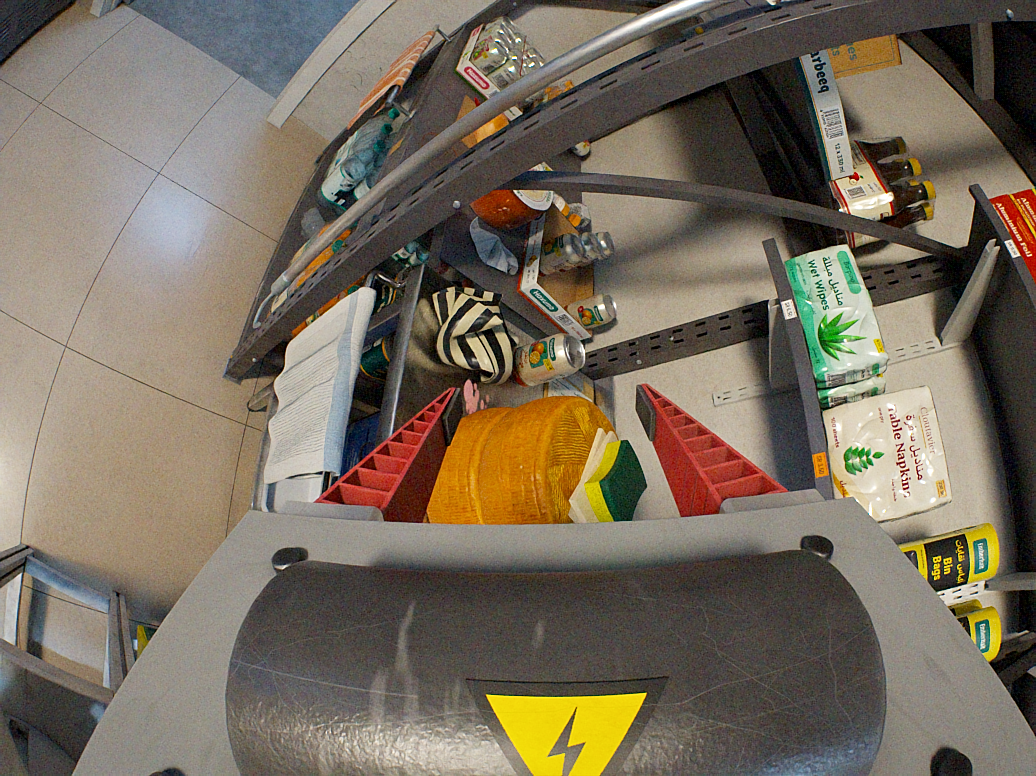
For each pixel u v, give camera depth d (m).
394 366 0.557
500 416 0.547
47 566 0.428
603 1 0.896
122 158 0.742
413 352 0.567
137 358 0.807
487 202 0.787
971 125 0.592
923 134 0.682
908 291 0.627
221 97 1.035
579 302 0.969
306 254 0.643
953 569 0.305
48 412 0.560
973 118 0.588
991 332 0.466
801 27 0.279
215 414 0.988
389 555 0.072
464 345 0.584
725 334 0.816
